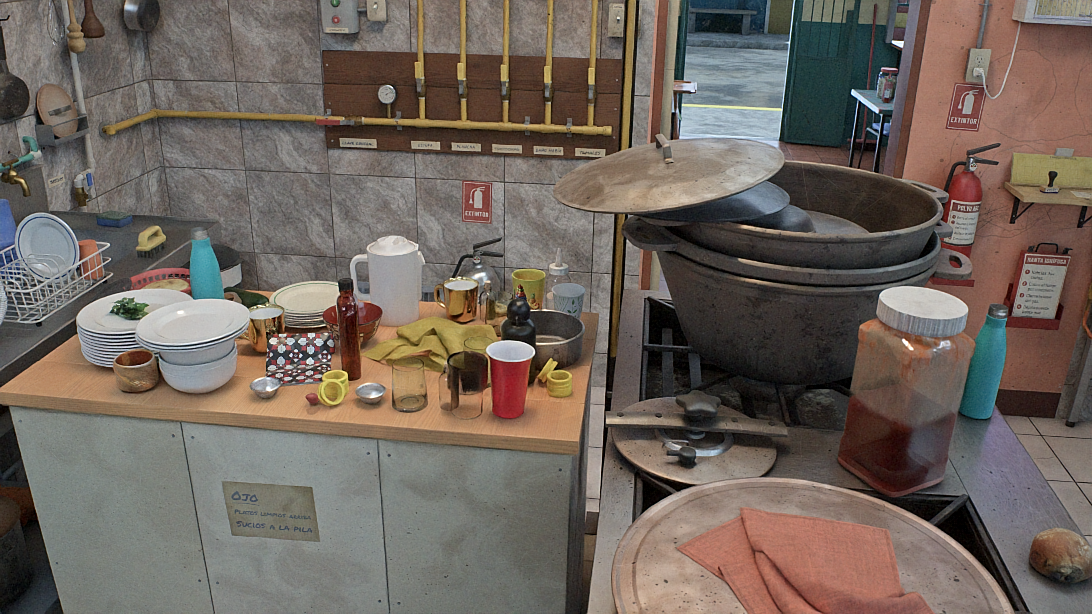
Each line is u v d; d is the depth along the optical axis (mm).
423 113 3369
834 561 1317
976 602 1255
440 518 1808
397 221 3605
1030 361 3513
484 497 1774
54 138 2948
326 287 2240
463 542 1824
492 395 1751
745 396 2117
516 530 1796
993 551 1475
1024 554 1465
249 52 3406
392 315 2136
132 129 3417
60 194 3008
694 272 1870
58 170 2988
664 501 1481
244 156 3574
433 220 3585
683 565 1319
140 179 3499
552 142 3392
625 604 1254
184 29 3400
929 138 3228
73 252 2276
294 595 1938
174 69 3467
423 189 3539
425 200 3556
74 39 2869
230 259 3481
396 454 1759
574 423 1745
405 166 3511
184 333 1779
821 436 1812
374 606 1922
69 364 1929
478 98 3360
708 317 1920
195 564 1939
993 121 3176
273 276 3770
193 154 3597
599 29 3221
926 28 3083
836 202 2236
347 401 1807
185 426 1796
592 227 3517
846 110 8172
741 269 1784
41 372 1891
